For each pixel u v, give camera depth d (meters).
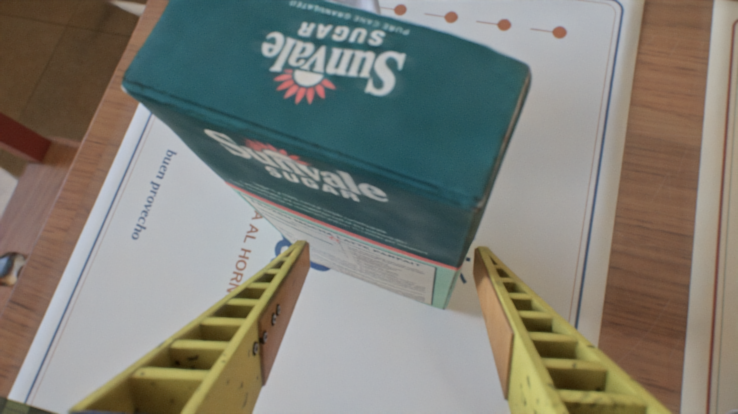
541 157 0.283
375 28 0.113
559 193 0.275
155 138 0.317
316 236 0.191
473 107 0.104
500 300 0.141
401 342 0.260
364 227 0.150
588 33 0.304
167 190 0.304
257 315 0.128
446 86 0.106
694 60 0.292
